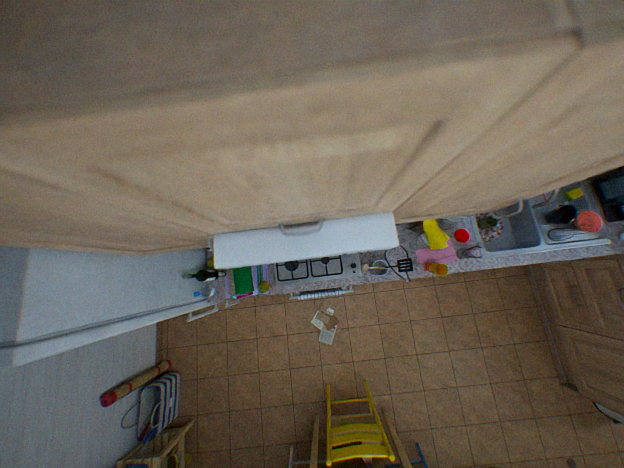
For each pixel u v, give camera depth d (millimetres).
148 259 975
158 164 271
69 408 1411
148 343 2069
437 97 206
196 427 2057
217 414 2070
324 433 1998
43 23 201
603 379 1649
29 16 204
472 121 250
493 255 1358
